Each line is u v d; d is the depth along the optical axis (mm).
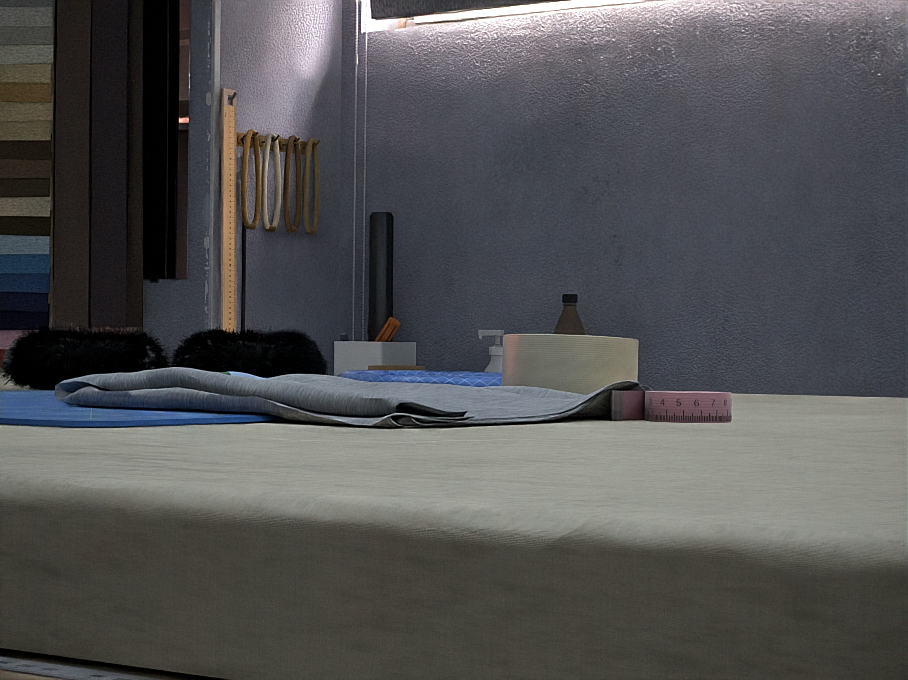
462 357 3970
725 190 3644
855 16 3504
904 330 3449
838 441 953
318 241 4092
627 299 3759
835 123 3523
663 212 3716
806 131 3555
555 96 3852
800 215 3560
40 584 632
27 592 635
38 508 633
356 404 1060
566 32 3838
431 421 1050
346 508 568
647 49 3738
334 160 4132
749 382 3614
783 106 3580
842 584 479
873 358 3480
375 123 4096
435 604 546
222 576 589
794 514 533
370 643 558
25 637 636
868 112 3489
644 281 3738
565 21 3840
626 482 648
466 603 540
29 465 698
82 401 1185
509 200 3910
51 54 3977
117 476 649
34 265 3984
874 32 3483
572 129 3829
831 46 3529
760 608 491
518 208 3898
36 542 633
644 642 509
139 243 3863
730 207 3638
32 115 3983
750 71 3618
